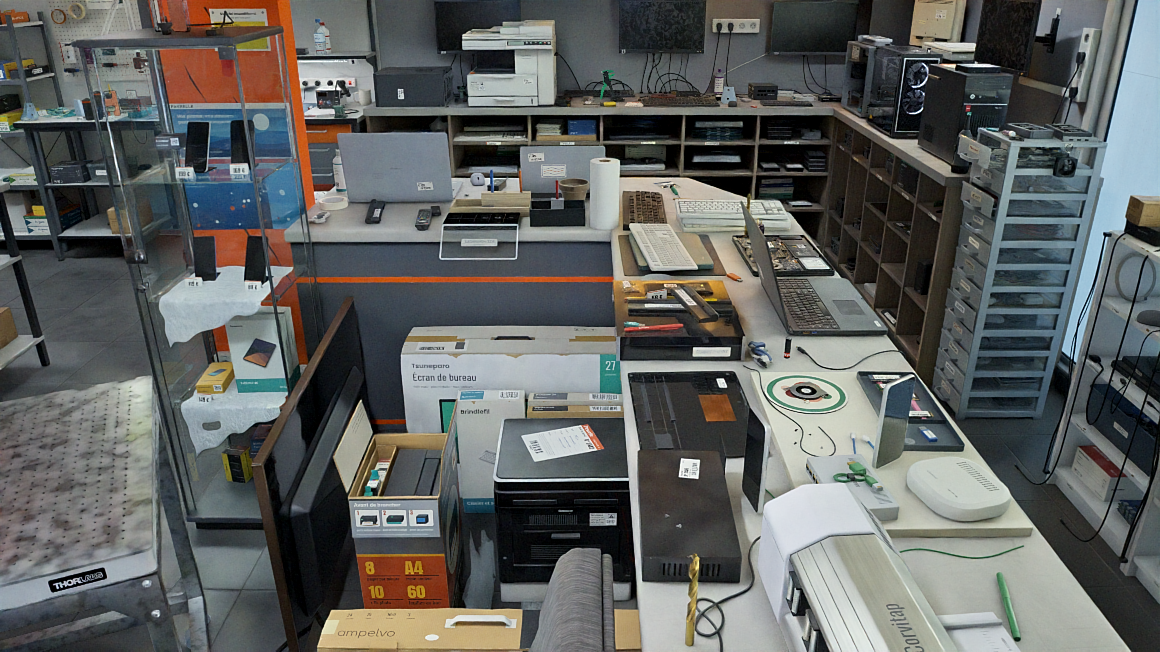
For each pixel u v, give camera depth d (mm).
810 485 1157
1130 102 3210
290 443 2127
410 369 2745
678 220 2882
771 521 1136
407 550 2214
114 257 5364
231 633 2343
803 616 1088
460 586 2512
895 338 4092
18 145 5548
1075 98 3458
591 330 2882
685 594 1203
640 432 1611
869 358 1915
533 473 2307
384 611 1820
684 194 3256
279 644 2306
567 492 2301
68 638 2192
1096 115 3394
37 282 4947
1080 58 3388
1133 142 3195
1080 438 2927
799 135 5155
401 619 1798
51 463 1712
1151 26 3075
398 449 2445
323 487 2280
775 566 1118
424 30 5257
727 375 1831
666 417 1664
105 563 1441
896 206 4089
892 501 1332
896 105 3956
